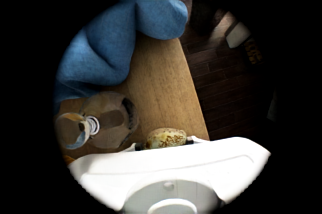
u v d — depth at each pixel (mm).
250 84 1069
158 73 169
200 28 950
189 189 52
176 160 88
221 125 1098
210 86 1089
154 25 117
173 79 168
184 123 170
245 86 1073
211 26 941
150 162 89
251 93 1072
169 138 136
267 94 1063
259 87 1065
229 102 1086
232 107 1087
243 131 1090
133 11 113
